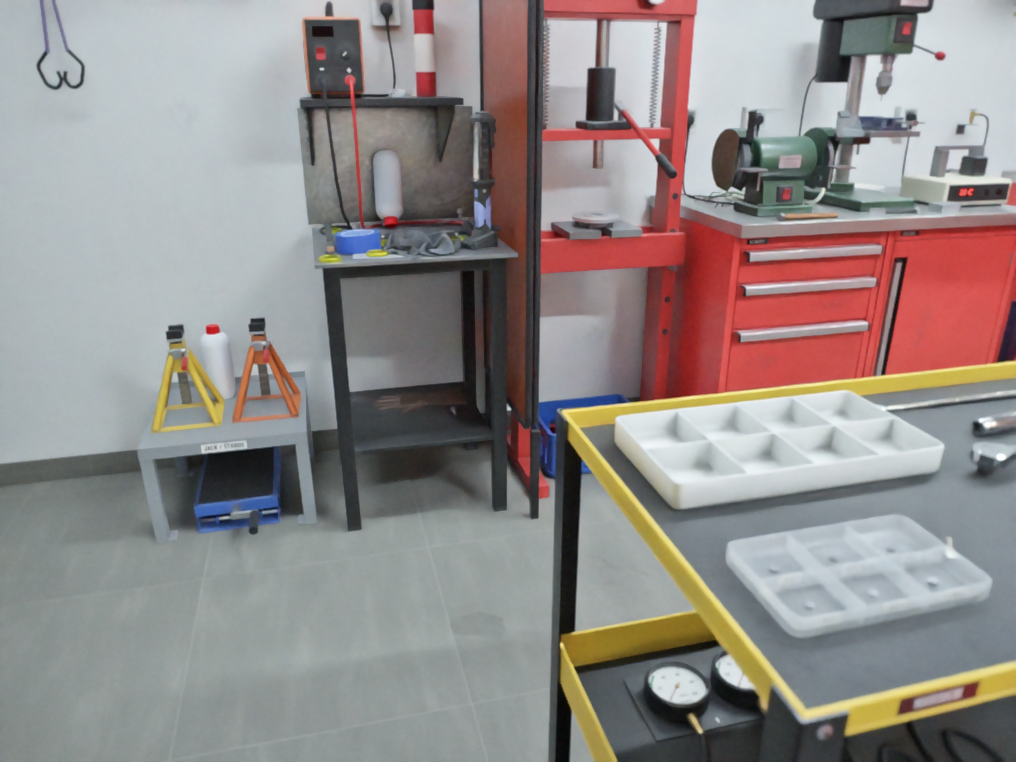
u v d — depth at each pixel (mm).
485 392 2749
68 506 2333
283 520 2260
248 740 1499
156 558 2078
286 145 2301
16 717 1549
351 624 1825
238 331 2468
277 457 2455
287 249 2413
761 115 2584
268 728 1528
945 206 2282
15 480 2455
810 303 2291
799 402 832
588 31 2400
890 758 831
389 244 2013
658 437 808
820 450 778
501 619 1842
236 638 1778
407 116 2352
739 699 897
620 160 2580
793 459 732
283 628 1811
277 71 2222
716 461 736
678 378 2578
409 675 1667
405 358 2645
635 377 2905
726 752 841
